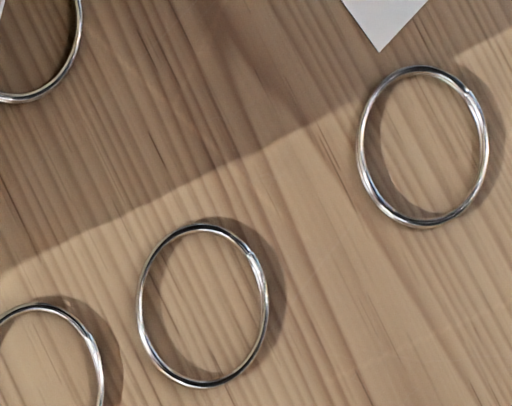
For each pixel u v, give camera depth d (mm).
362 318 397
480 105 403
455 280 398
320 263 398
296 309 397
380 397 395
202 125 401
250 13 404
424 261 399
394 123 402
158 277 397
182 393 394
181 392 394
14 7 403
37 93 398
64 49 403
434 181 401
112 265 397
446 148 401
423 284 398
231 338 396
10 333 395
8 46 402
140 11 404
